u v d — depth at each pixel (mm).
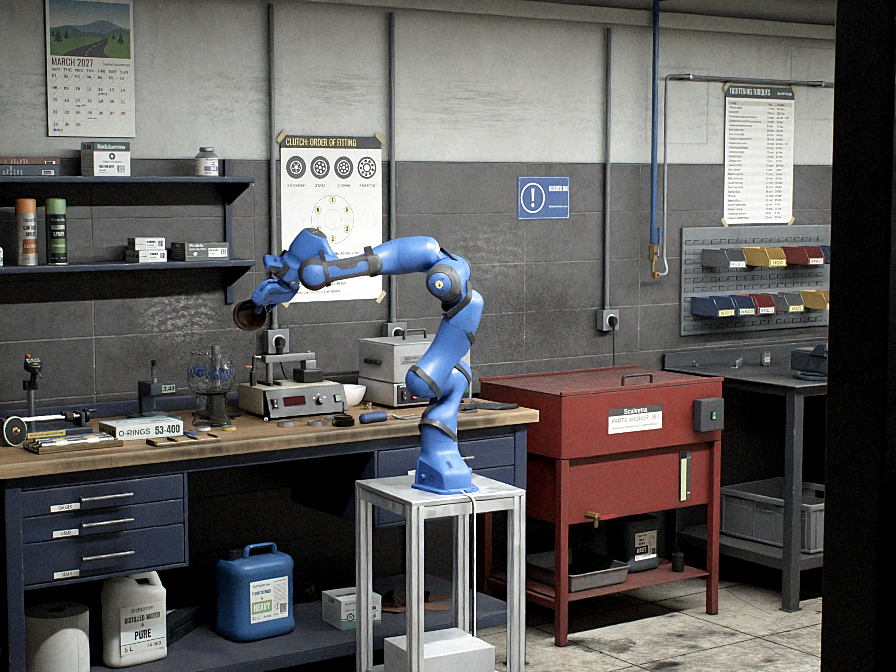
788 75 7029
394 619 5398
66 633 4696
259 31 5534
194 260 5275
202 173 5303
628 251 6570
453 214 6054
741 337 6983
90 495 4583
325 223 5736
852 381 2512
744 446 7048
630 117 6528
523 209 6238
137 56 5285
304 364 5422
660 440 5948
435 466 4806
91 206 5227
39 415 5159
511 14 6094
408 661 4711
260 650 5040
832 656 2578
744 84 6881
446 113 6008
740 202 6911
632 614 6199
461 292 4704
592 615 6185
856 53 2469
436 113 5982
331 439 4993
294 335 5702
